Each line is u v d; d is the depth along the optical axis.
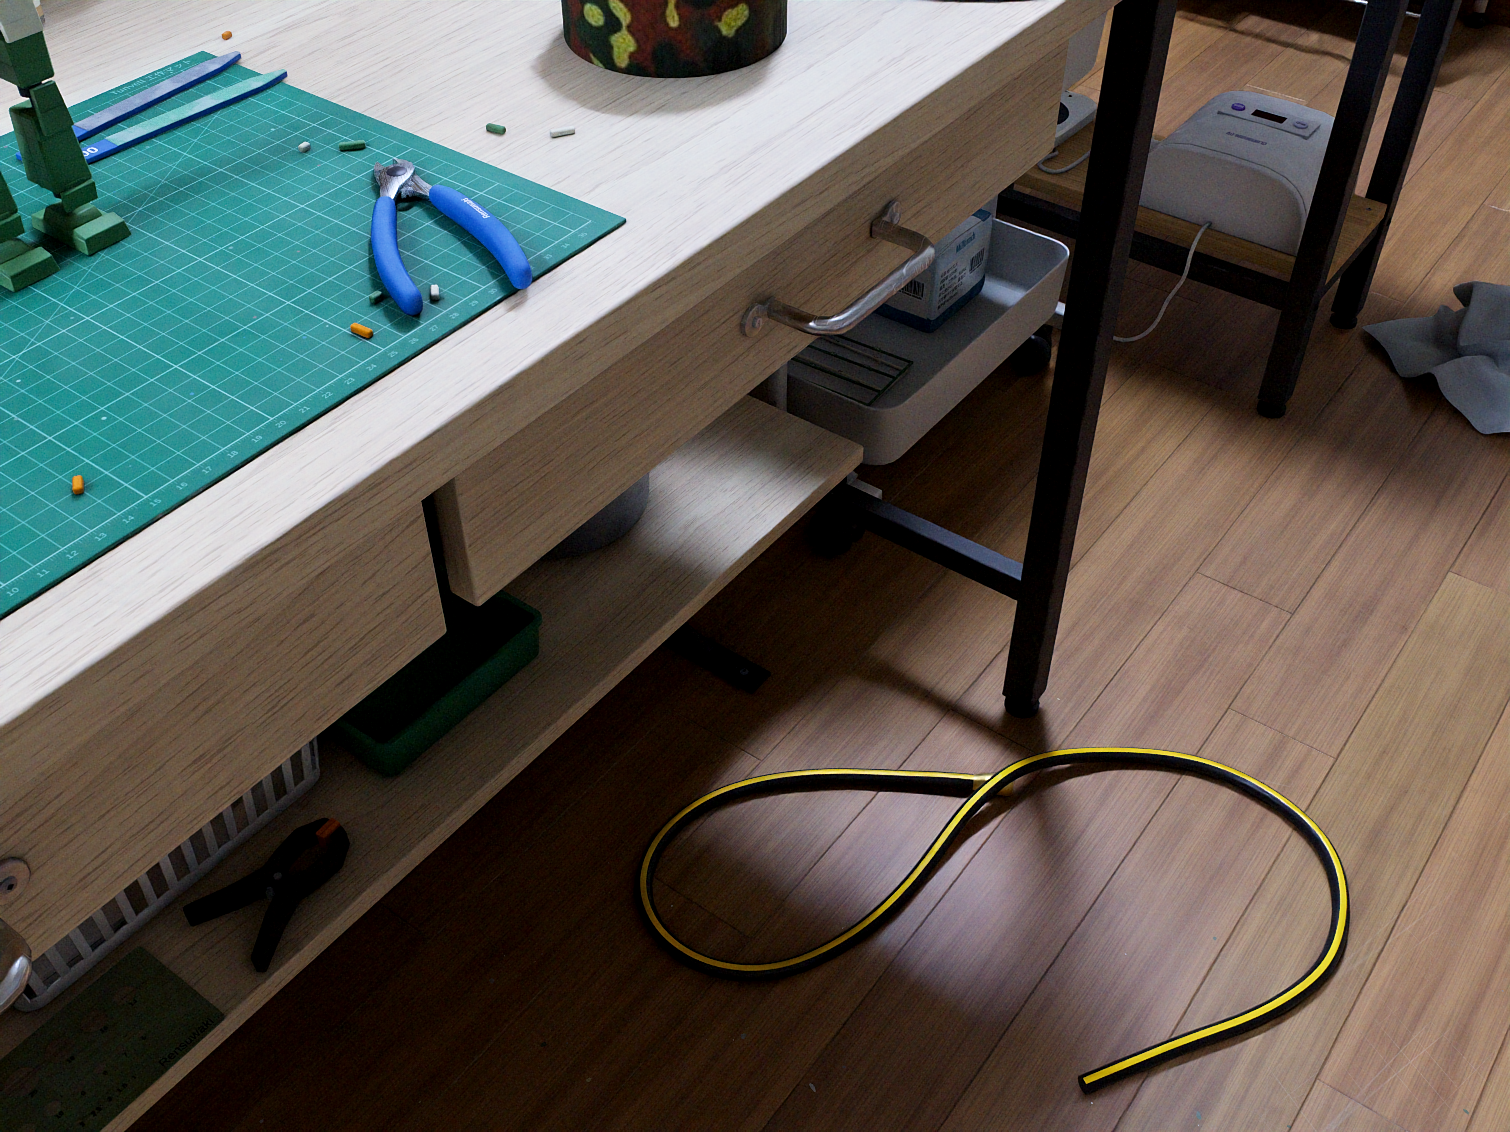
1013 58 0.738
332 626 0.524
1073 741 1.345
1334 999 1.156
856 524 1.360
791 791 1.304
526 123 0.660
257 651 0.499
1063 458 1.162
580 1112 1.089
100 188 0.614
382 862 1.006
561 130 0.649
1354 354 1.783
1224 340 1.805
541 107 0.671
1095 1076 1.095
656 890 1.229
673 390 0.641
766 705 1.377
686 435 0.665
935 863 1.235
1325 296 1.875
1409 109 1.631
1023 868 1.245
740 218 0.601
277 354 0.528
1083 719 1.365
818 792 1.303
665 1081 1.107
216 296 0.555
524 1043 1.129
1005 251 1.683
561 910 1.215
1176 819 1.282
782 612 1.466
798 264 0.683
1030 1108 1.091
